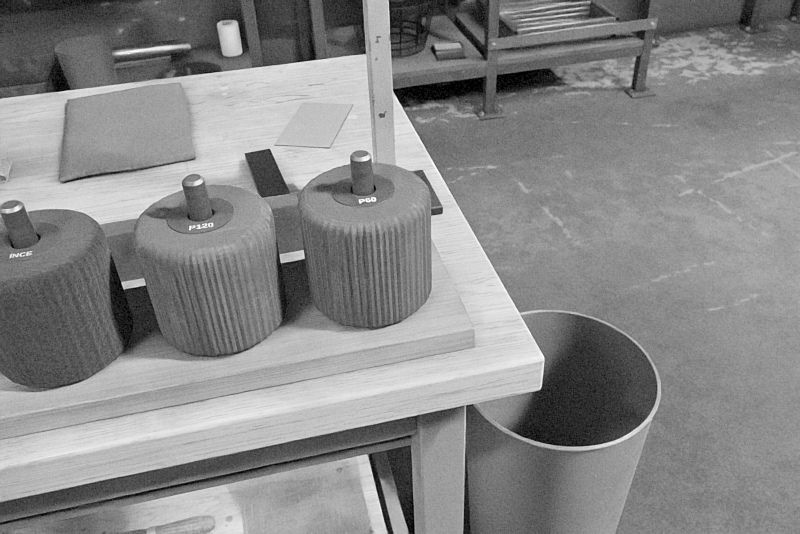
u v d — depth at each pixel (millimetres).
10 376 533
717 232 2218
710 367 1774
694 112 2863
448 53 2858
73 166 841
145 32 3001
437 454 692
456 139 2765
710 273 2062
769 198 2355
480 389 580
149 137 896
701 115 2840
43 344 510
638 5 3429
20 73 2761
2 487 524
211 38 3073
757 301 1959
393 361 576
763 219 2263
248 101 985
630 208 2342
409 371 570
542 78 3183
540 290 2032
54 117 968
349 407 558
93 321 524
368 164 536
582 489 1104
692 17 3530
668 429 1629
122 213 772
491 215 2342
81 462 528
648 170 2526
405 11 3194
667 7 3469
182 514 1217
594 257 2143
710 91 3008
